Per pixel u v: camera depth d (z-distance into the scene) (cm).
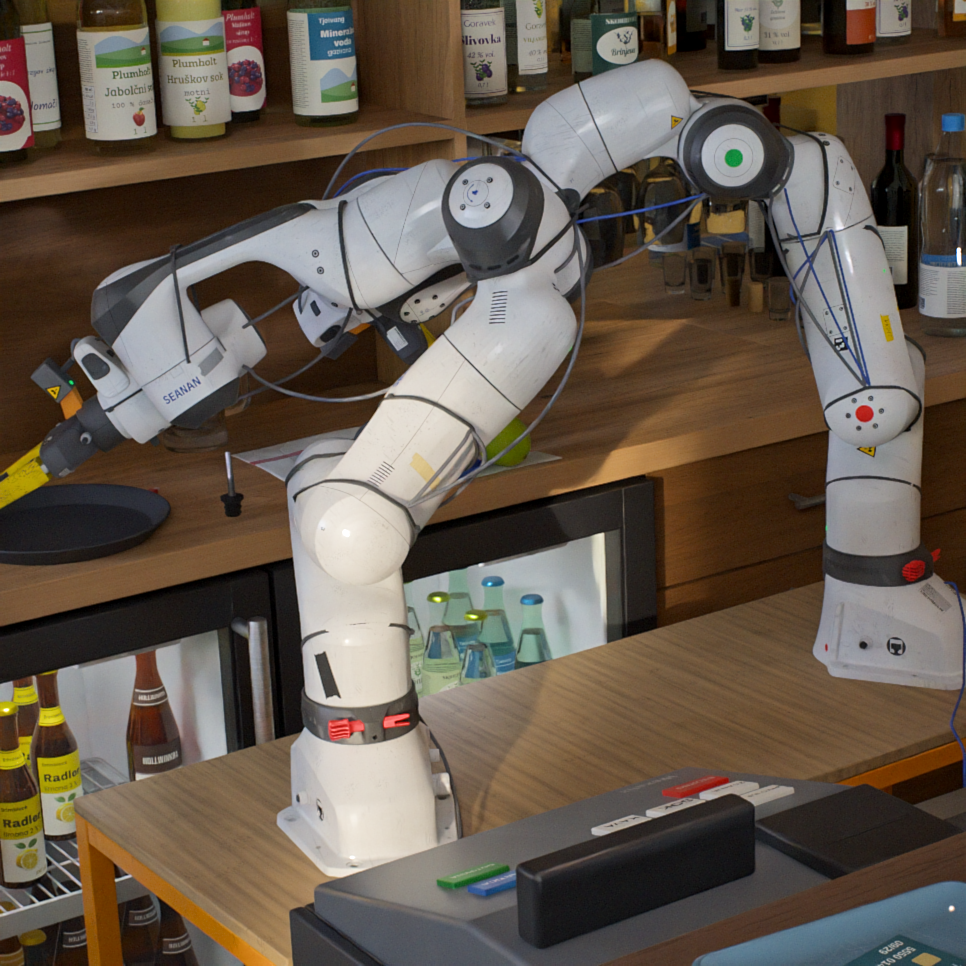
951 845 147.9
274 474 303.2
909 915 137.3
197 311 255.9
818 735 267.5
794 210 272.9
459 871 162.4
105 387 261.5
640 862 147.6
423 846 241.5
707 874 151.0
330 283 248.1
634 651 294.6
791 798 165.9
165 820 253.1
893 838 154.6
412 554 292.1
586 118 270.2
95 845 257.0
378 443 236.4
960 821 198.4
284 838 247.7
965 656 279.2
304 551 246.0
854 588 283.7
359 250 246.5
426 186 245.8
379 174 276.6
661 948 136.8
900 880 143.7
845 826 156.6
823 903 141.2
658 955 136.0
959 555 349.3
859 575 282.7
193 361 251.9
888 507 280.4
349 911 162.0
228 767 265.7
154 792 260.1
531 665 291.5
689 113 272.9
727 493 322.2
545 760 264.0
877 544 281.6
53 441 260.3
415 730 247.3
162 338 251.0
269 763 266.3
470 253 237.0
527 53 333.1
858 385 269.7
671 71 271.7
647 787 177.9
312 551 234.1
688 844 149.5
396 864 167.9
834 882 143.7
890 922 136.7
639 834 148.2
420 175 246.7
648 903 148.8
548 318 237.2
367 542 231.3
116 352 254.2
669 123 271.3
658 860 148.4
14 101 290.1
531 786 257.5
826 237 271.9
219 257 250.0
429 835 241.8
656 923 147.6
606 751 265.7
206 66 302.9
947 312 355.3
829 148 272.1
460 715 277.3
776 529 328.5
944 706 274.0
